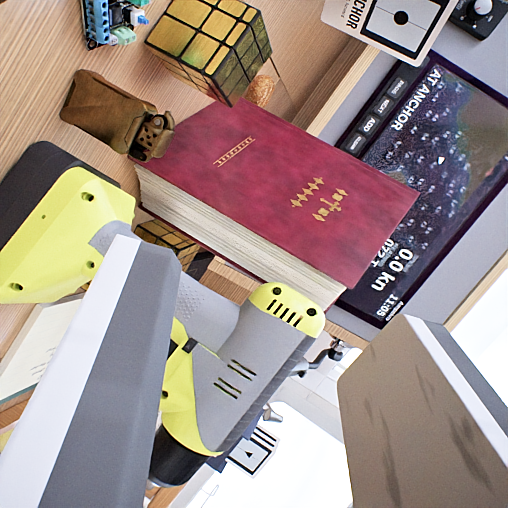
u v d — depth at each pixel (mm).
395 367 63
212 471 1834
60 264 271
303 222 364
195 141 395
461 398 50
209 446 254
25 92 244
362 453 63
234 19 284
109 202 280
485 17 563
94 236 274
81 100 266
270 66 493
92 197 273
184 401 257
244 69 315
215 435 253
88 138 314
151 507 856
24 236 263
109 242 277
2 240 264
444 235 627
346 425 69
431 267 638
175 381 261
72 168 268
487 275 649
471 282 656
